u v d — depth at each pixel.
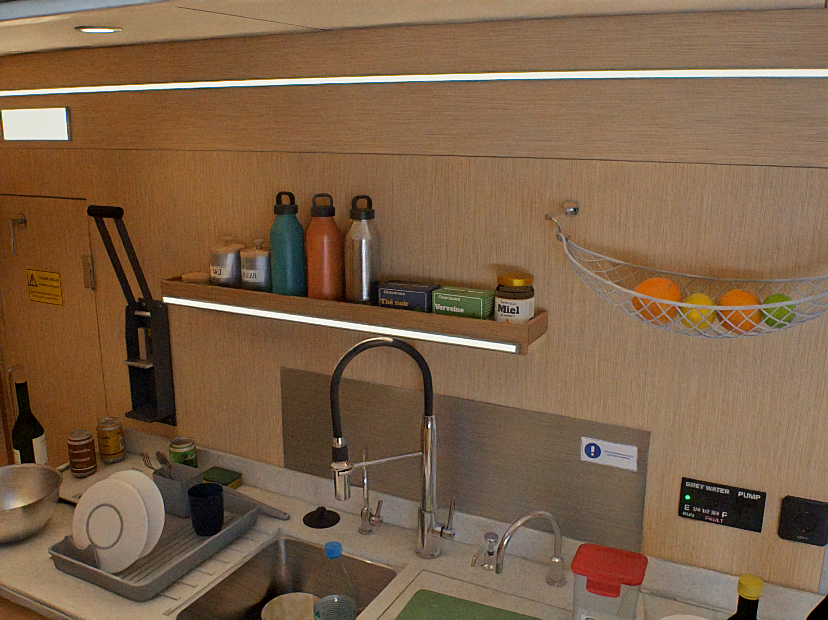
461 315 1.499
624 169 1.388
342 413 1.790
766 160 1.277
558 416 1.544
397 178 1.603
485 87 1.475
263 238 1.795
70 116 2.005
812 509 1.348
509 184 1.494
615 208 1.411
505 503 1.642
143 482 1.623
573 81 1.397
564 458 1.557
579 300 1.479
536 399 1.564
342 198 1.674
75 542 1.598
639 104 1.352
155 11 1.266
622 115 1.370
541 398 1.558
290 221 1.655
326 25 1.502
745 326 1.193
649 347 1.436
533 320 1.440
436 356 1.649
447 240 1.580
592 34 1.363
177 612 1.477
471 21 1.443
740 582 1.051
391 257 1.649
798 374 1.324
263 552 1.708
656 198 1.373
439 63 1.507
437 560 1.633
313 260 1.621
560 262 1.480
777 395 1.347
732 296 1.202
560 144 1.432
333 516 1.804
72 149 2.027
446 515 1.705
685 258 1.372
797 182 1.262
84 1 0.961
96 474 1.979
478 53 1.467
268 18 1.384
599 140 1.398
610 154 1.394
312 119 1.667
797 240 1.281
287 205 1.652
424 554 1.642
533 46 1.416
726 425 1.400
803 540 1.366
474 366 1.613
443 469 1.695
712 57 1.282
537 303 1.519
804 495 1.361
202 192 1.851
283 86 1.683
